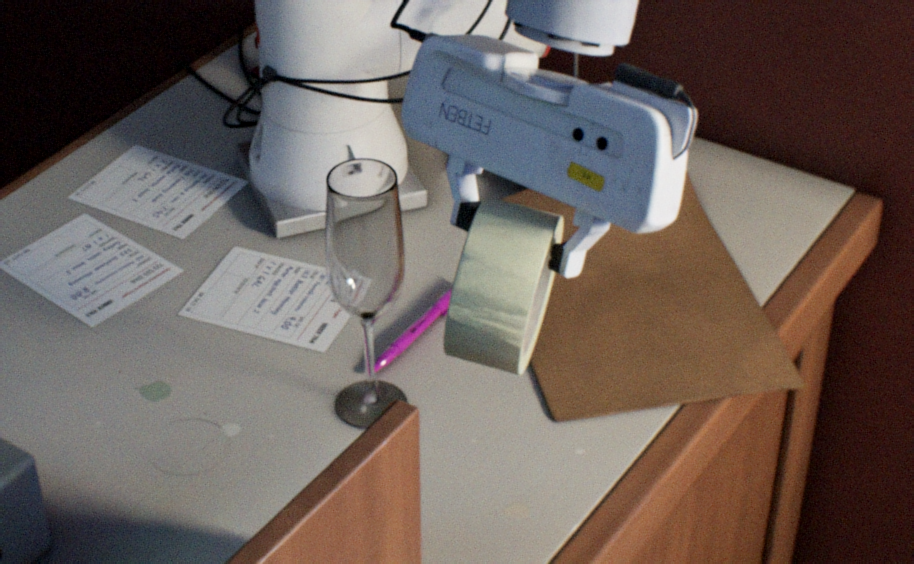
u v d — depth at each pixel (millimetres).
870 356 1648
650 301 1442
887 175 1540
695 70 1623
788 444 1675
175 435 1345
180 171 1661
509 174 1069
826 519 1785
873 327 1630
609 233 1509
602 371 1371
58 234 1585
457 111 1094
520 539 1226
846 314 1644
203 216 1595
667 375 1361
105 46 2175
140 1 2090
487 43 1093
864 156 1546
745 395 1372
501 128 1070
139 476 1308
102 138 1723
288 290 1492
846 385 1684
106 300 1496
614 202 1015
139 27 2114
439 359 1402
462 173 1104
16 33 2282
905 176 1527
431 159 1653
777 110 1584
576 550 1213
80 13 2175
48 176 1670
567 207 1533
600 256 1493
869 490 1728
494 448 1309
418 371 1391
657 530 1403
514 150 1064
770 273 1468
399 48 1499
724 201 1563
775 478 1708
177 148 1698
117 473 1312
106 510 1279
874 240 1566
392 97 1754
